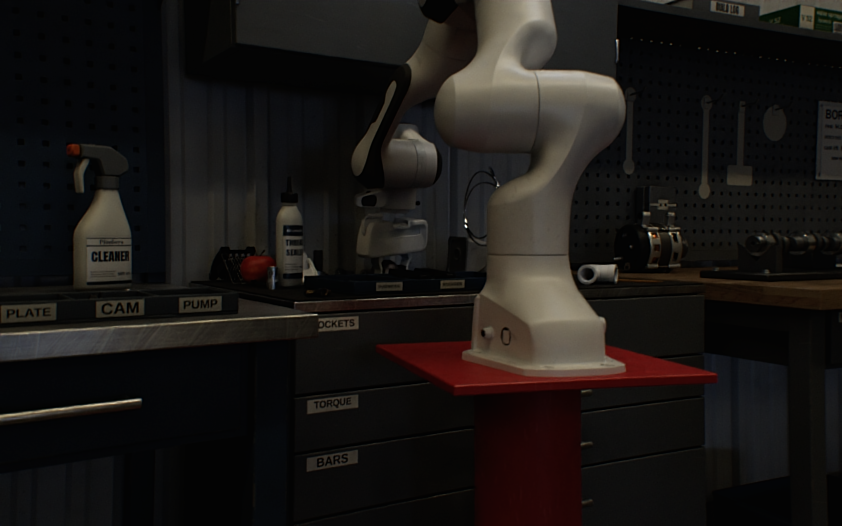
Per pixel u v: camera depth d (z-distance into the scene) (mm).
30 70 1482
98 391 897
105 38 1543
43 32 1492
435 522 1326
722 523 1995
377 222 1654
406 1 1562
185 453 1690
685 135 2363
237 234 1733
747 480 2613
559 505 1040
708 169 2417
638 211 2258
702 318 1645
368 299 1252
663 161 2321
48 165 1547
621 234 2093
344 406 1235
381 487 1272
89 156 1333
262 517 998
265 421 995
